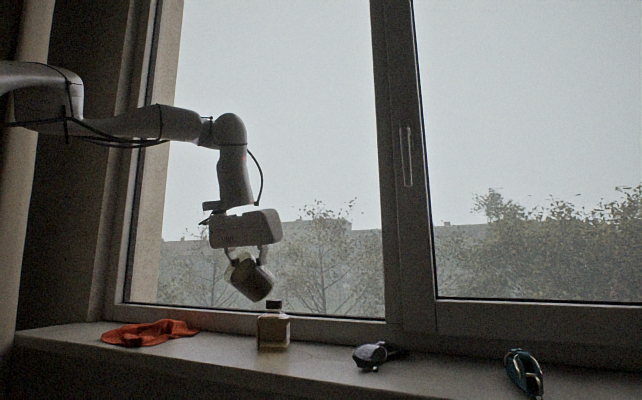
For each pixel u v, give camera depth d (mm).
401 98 709
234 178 692
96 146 1099
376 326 661
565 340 517
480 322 569
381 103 750
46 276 1077
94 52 1221
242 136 699
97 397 879
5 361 758
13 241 791
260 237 672
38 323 1046
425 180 658
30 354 1033
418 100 695
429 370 510
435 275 647
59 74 502
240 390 709
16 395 1023
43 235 1129
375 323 664
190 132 651
